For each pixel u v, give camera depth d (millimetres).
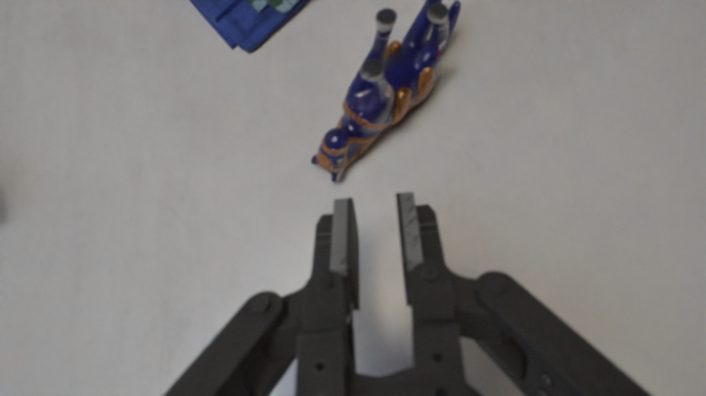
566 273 239
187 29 281
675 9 264
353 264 160
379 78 189
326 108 265
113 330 247
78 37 284
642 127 252
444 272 144
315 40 274
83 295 252
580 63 261
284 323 143
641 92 256
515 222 245
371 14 276
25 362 246
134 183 263
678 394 224
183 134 267
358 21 275
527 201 247
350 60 270
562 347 121
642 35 263
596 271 238
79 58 281
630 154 249
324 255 162
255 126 266
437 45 225
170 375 240
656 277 236
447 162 254
